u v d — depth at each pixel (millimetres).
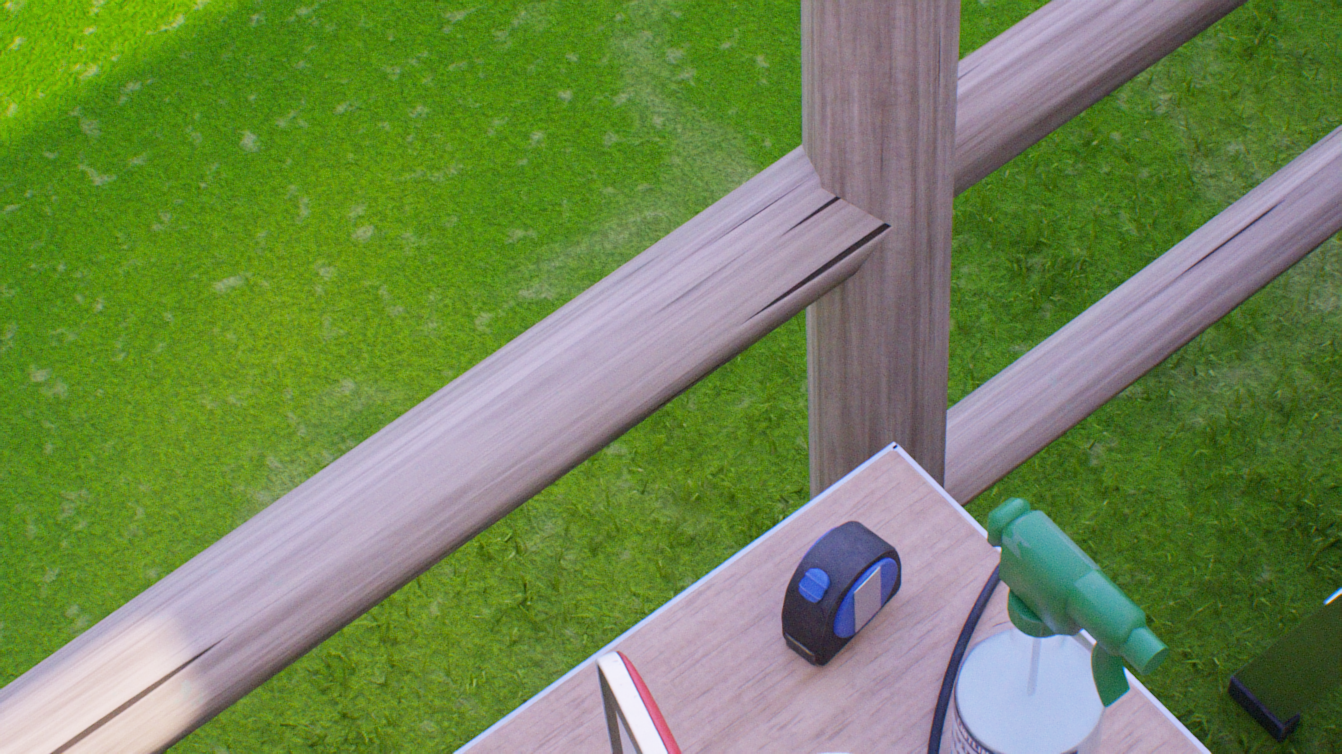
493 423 1603
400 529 1582
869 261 1737
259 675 1574
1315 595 2382
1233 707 2323
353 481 1587
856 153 1652
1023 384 2108
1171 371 2514
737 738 1498
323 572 1564
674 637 1538
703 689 1518
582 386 1625
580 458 1662
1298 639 2183
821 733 1496
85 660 1530
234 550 1573
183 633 1532
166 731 1534
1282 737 2289
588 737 1505
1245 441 2459
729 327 1662
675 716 1509
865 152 1650
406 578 1619
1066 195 2664
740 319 1665
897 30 1557
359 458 1609
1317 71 2726
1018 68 1744
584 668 1533
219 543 1588
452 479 1594
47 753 1502
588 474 2503
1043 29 1759
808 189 1681
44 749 1501
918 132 1640
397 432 1618
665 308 1645
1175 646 2363
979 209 2658
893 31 1558
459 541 1631
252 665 1548
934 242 1754
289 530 1566
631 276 1672
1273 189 2219
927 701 1503
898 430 1889
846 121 1630
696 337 1653
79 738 1509
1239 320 2538
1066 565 1247
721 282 1659
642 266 1678
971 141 1726
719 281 1659
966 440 2083
